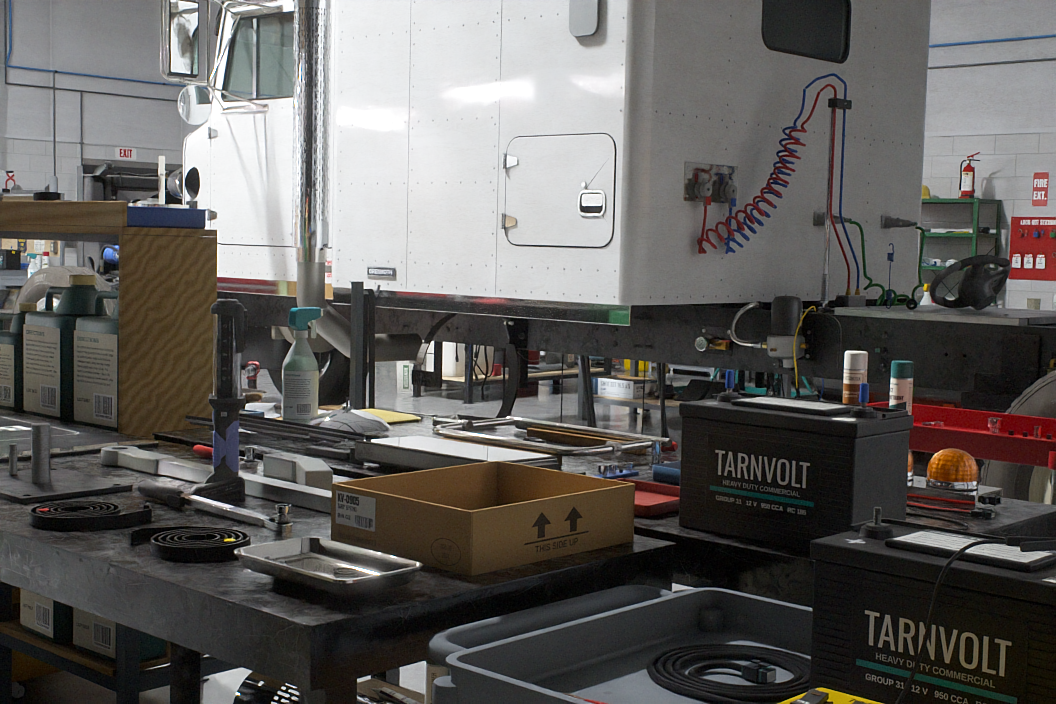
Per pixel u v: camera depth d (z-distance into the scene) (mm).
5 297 11176
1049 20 12783
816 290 6835
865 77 7018
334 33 7484
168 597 1942
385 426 3396
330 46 7178
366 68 6880
